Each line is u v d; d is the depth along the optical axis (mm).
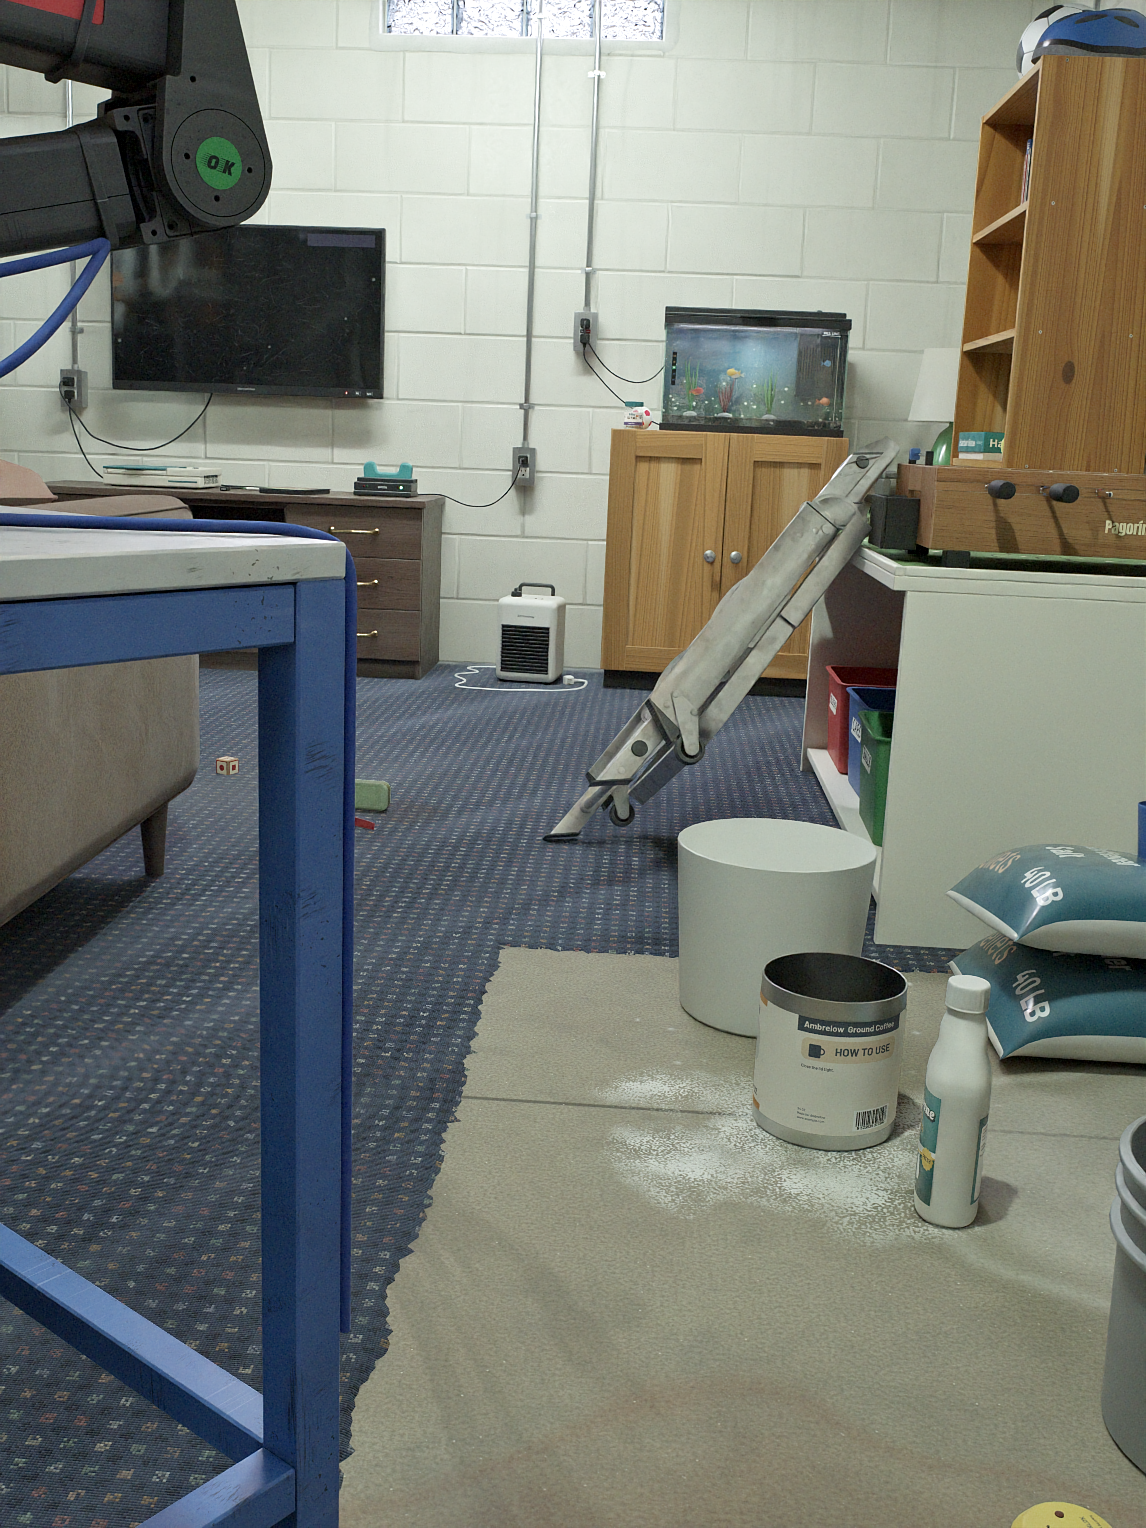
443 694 4065
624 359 4426
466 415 4491
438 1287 1249
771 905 1750
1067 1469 1051
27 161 653
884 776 2440
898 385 4390
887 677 3202
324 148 4351
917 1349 1188
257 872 2378
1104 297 3079
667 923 2210
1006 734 2079
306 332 4373
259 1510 707
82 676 1829
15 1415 1056
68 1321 848
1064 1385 1148
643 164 4303
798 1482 1028
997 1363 1173
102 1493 983
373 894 2290
